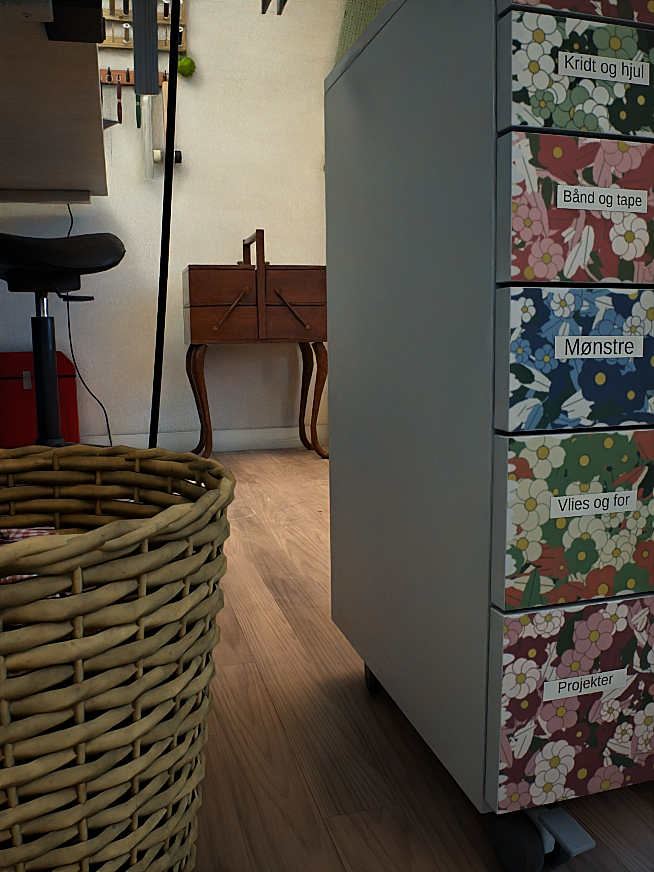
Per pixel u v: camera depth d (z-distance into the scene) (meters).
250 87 2.360
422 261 0.541
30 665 0.313
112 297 2.333
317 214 2.472
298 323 2.217
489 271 0.444
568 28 0.414
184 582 0.374
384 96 0.596
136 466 0.540
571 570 0.461
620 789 0.612
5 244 1.502
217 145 2.357
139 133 2.289
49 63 1.133
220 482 0.416
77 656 0.322
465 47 0.456
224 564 0.438
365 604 0.716
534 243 0.425
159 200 2.332
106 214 2.296
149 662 0.359
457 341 0.492
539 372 0.437
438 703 0.553
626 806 0.589
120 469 0.546
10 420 2.233
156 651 0.361
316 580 1.167
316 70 2.408
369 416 0.676
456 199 0.482
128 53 2.249
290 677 0.835
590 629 0.471
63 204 2.258
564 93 0.418
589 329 0.442
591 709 0.480
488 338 0.450
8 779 0.316
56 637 0.317
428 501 0.554
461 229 0.477
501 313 0.436
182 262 2.376
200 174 2.355
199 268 2.120
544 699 0.468
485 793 0.486
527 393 0.436
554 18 0.411
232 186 2.387
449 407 0.510
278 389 2.514
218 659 0.884
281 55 2.372
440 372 0.521
